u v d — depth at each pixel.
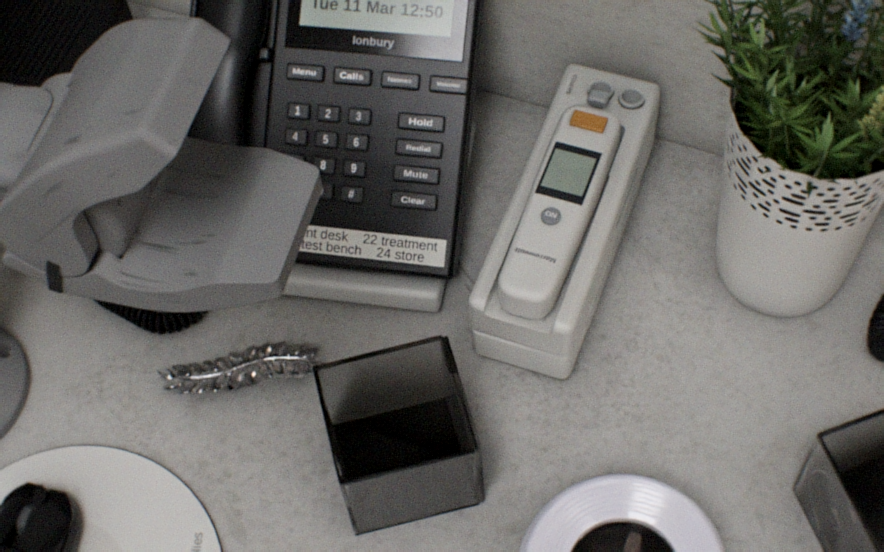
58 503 0.762
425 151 0.817
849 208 0.708
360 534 0.764
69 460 0.798
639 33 0.835
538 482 0.777
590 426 0.794
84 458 0.798
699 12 0.799
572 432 0.793
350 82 0.820
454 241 0.825
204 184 0.567
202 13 0.819
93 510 0.779
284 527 0.770
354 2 0.818
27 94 0.537
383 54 0.818
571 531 0.724
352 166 0.825
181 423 0.812
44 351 0.846
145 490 0.785
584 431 0.793
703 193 0.884
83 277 0.544
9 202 0.506
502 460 0.786
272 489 0.784
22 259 0.546
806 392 0.797
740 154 0.716
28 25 0.939
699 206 0.878
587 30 0.852
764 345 0.817
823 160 0.623
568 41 0.868
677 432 0.788
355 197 0.826
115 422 0.815
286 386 0.822
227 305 0.543
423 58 0.815
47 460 0.799
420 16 0.812
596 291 0.815
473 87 0.827
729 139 0.730
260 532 0.769
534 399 0.807
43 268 0.548
